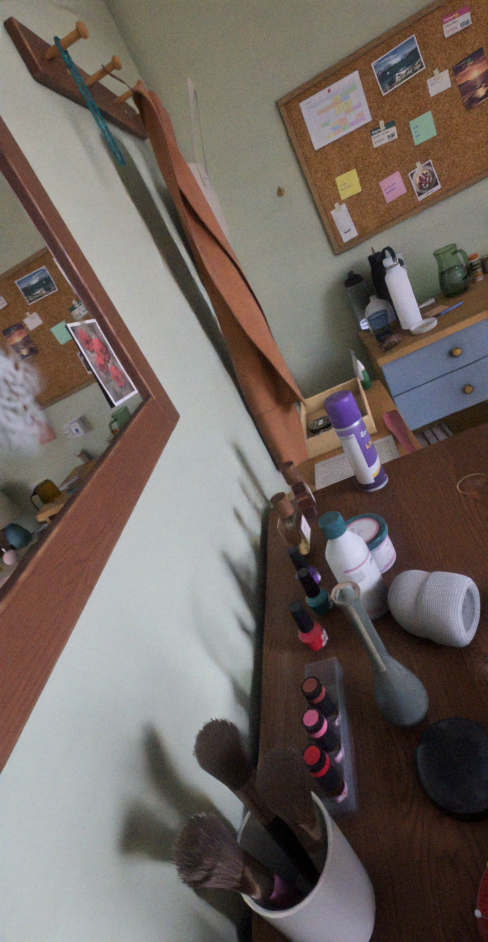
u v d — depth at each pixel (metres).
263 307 1.900
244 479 0.854
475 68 1.524
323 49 1.530
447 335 1.501
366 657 0.503
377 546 0.573
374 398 1.401
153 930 0.291
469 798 0.343
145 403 0.536
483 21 1.473
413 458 0.779
